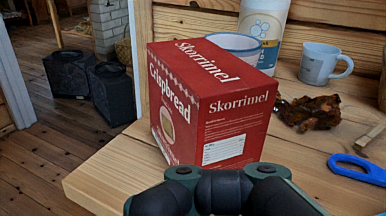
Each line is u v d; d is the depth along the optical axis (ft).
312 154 1.043
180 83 0.690
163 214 0.204
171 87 0.764
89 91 5.710
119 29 8.007
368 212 0.815
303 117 1.276
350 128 1.204
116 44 7.439
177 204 0.218
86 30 8.312
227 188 0.230
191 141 0.698
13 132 4.894
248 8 1.449
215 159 0.733
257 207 0.205
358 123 1.245
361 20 1.587
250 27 1.483
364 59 1.673
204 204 0.232
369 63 1.670
